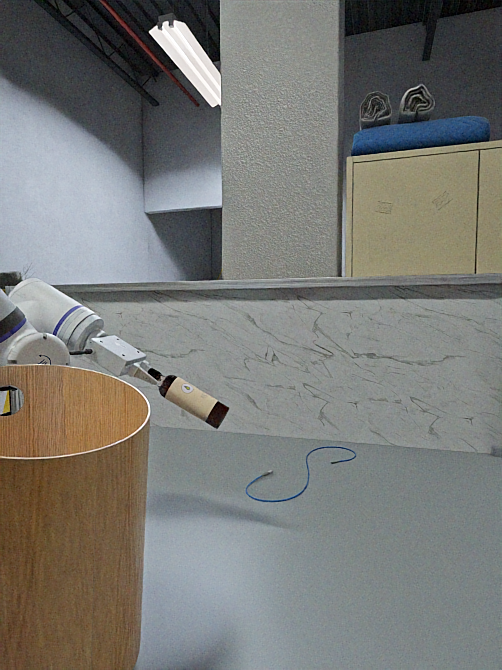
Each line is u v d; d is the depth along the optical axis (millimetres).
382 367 1374
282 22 1593
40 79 3627
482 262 1484
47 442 637
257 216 1678
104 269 4511
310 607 637
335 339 1411
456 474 1140
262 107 1640
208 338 1541
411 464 1215
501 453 1268
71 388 647
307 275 1636
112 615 479
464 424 1317
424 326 1329
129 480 485
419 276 1295
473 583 690
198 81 3804
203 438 1471
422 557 762
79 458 427
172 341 1583
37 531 415
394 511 935
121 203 4783
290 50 1592
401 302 1343
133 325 1626
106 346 808
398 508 949
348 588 679
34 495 410
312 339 1433
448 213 1504
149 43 4489
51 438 640
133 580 512
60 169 3871
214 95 4016
